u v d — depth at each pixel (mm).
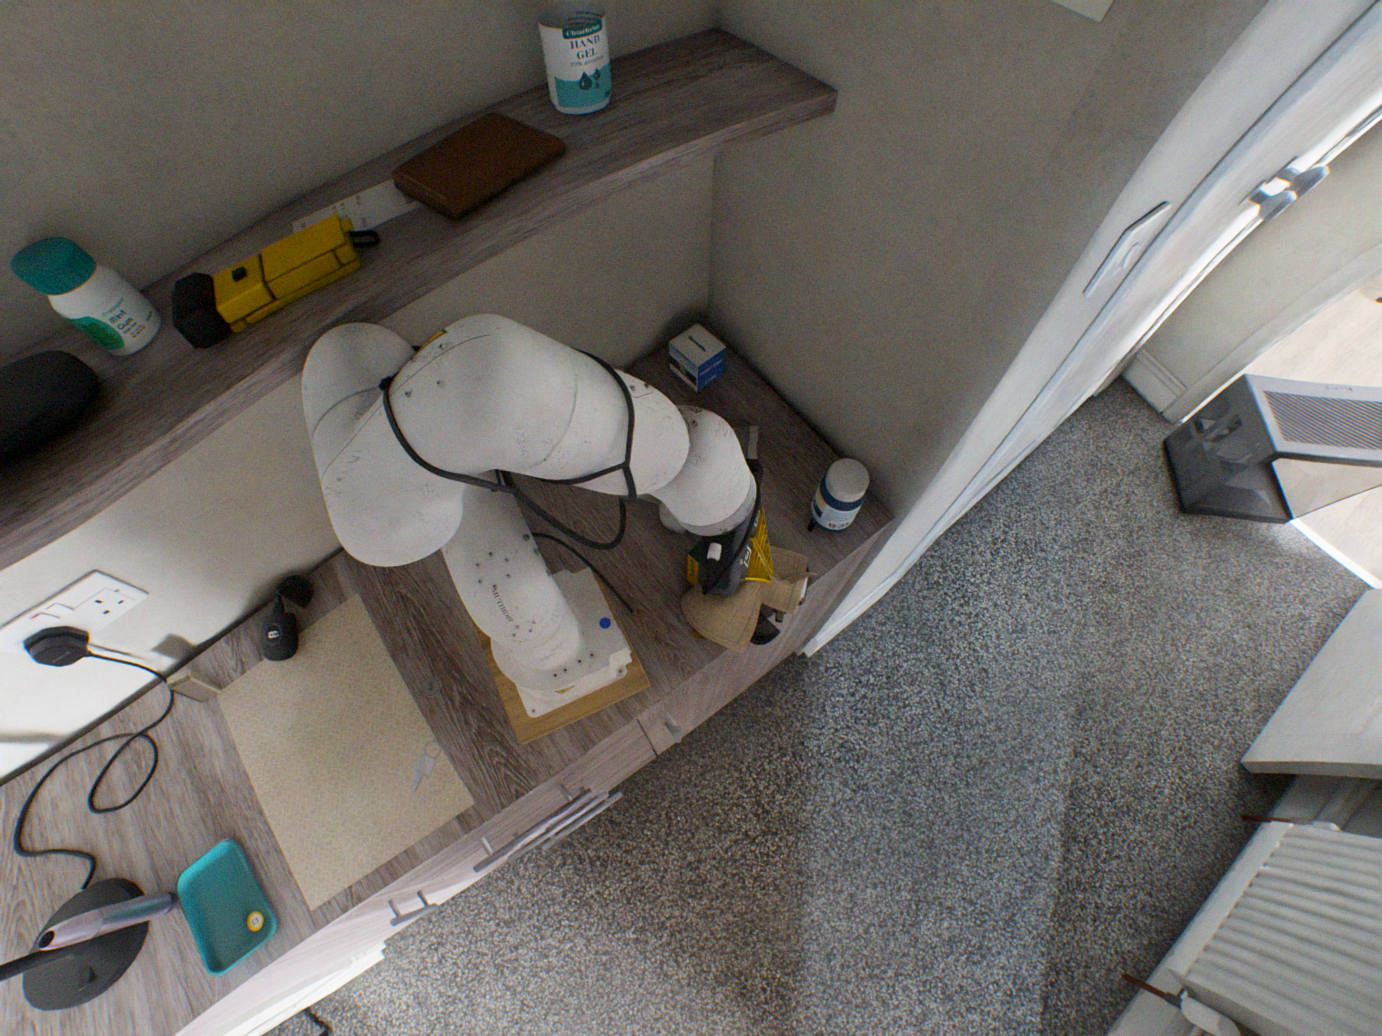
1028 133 384
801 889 1354
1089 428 1876
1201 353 1670
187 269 421
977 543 1711
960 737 1491
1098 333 696
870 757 1480
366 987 1246
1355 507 1746
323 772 708
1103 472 1806
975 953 1266
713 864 1384
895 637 1605
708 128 467
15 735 661
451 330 296
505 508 538
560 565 824
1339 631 1542
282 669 763
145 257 401
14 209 339
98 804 682
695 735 1514
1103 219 376
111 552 570
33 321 384
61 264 322
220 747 717
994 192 442
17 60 302
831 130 544
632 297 853
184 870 636
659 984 1265
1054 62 339
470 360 285
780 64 521
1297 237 1322
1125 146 334
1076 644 1579
